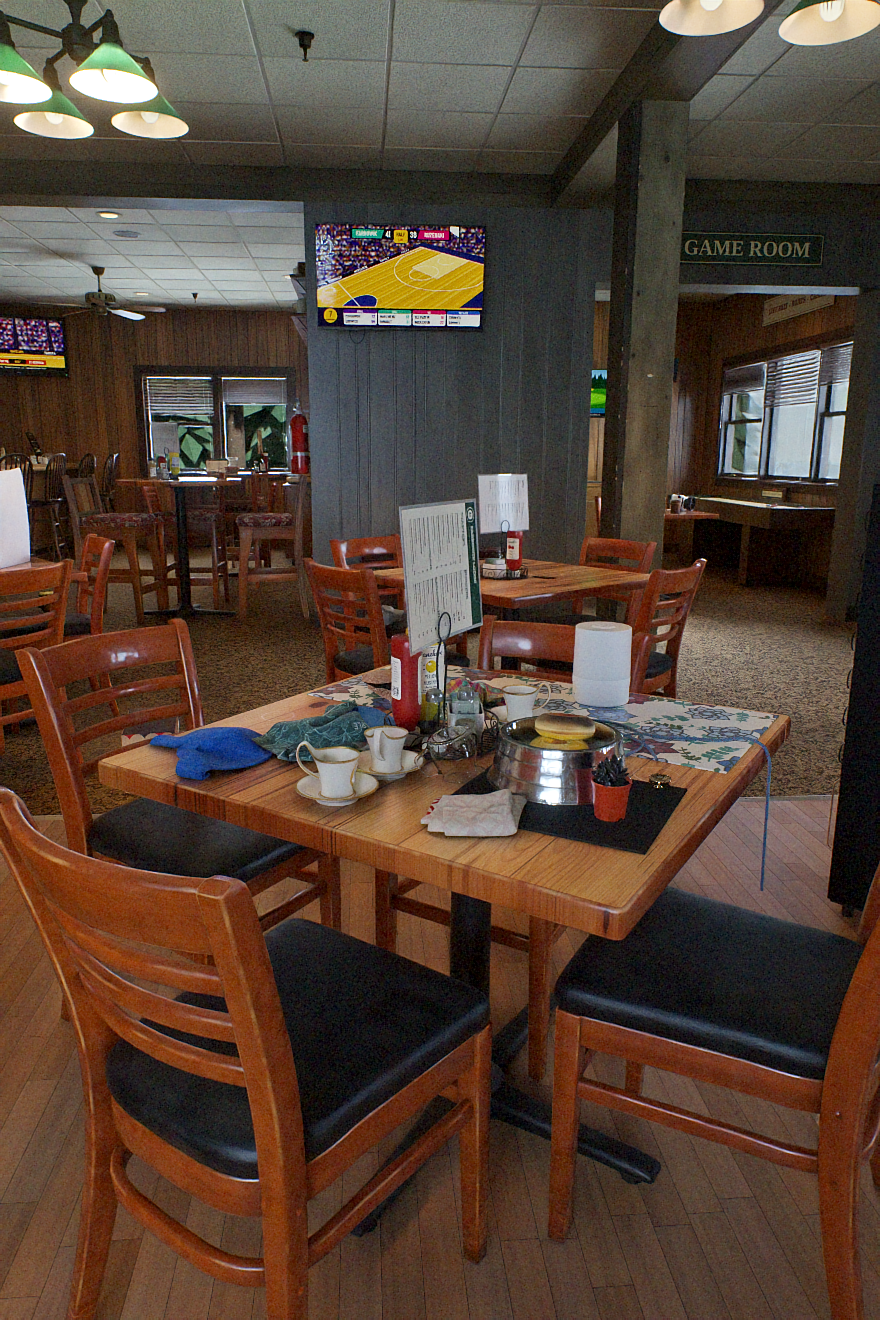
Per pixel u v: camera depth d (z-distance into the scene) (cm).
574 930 239.1
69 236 774.8
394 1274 138.7
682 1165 160.2
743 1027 124.4
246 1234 145.7
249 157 565.3
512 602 311.9
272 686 487.3
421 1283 137.2
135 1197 115.3
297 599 777.4
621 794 119.7
